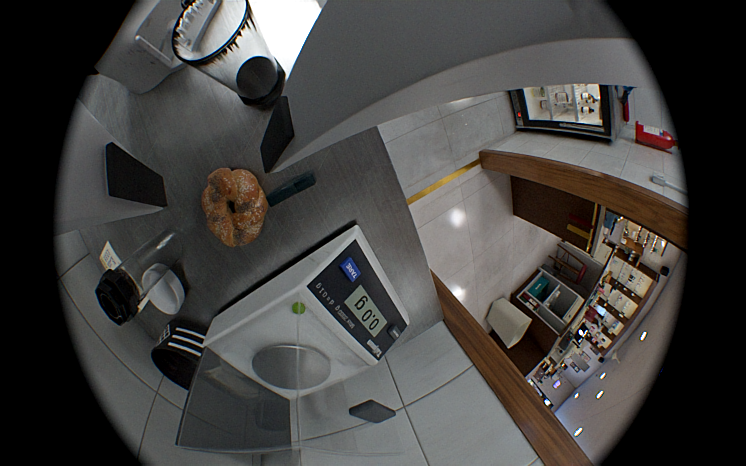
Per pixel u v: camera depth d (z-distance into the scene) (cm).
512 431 18.9
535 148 95.7
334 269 22.1
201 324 25.0
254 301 21.9
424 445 24.5
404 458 23.5
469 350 36.9
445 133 117.6
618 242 203.0
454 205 139.1
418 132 113.2
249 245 23.4
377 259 29.3
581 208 85.0
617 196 40.5
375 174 24.7
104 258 14.1
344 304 23.5
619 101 42.5
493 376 29.4
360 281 24.6
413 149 116.3
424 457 22.4
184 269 21.3
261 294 22.5
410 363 41.7
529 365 170.1
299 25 15.4
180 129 15.5
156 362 17.9
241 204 18.8
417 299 34.8
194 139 16.6
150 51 6.8
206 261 22.1
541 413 17.9
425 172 123.9
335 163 23.0
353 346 25.4
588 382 295.0
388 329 29.0
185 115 15.1
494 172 139.4
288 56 16.7
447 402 30.3
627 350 146.7
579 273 172.1
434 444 24.0
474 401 27.8
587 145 68.4
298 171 22.1
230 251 22.8
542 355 168.1
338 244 23.1
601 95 45.3
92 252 12.4
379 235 28.0
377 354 28.3
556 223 113.0
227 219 19.4
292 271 23.4
